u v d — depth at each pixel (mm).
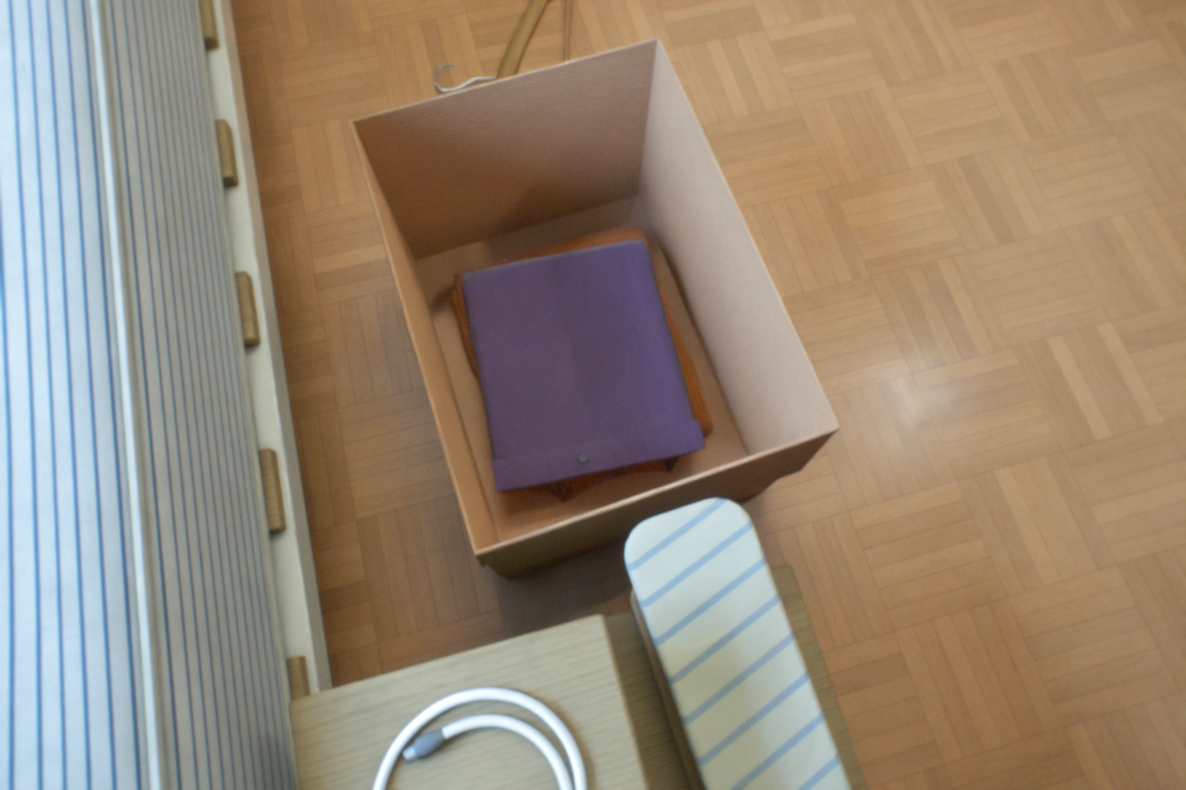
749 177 1092
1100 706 871
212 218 659
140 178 541
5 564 424
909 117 1132
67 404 454
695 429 886
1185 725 866
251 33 1160
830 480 951
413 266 971
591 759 464
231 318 644
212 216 661
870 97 1142
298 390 976
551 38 1167
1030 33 1187
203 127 696
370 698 473
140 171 544
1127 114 1140
